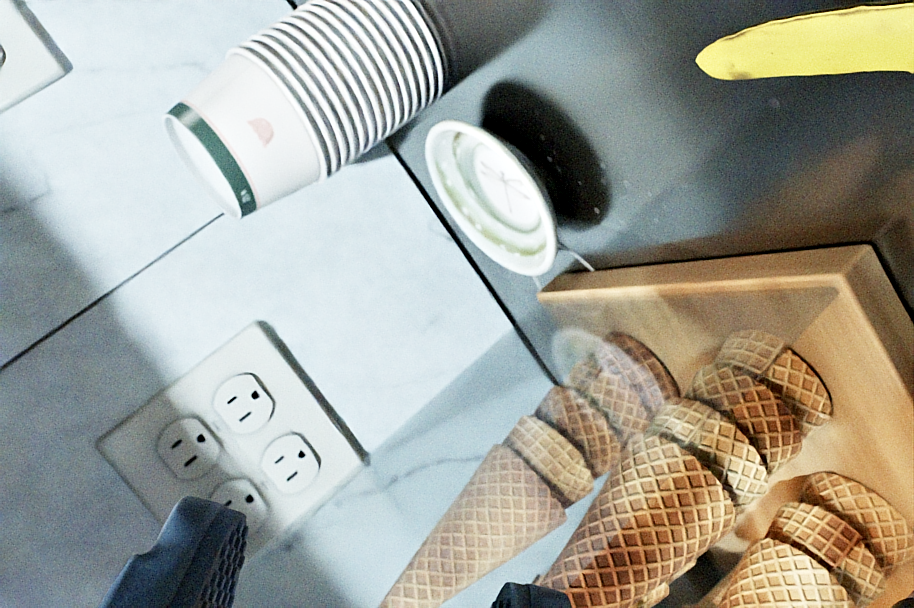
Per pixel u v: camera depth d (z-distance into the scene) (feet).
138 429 1.557
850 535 1.105
